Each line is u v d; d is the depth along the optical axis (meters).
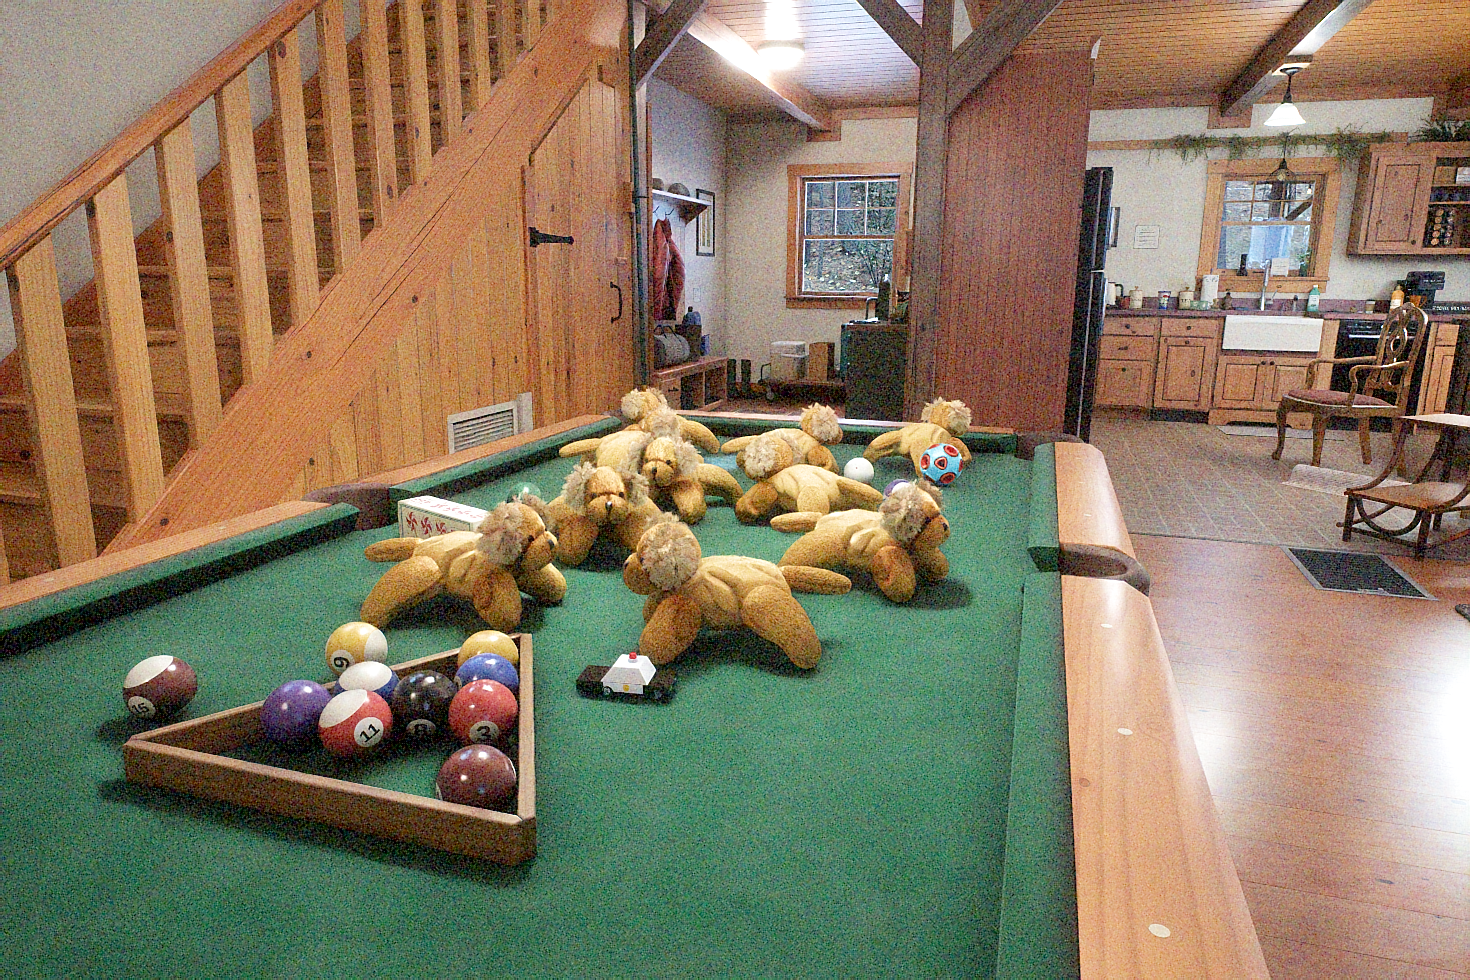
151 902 0.597
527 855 0.642
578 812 0.702
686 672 0.951
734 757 0.784
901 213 8.736
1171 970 0.481
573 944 0.563
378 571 1.262
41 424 2.038
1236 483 5.540
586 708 0.870
